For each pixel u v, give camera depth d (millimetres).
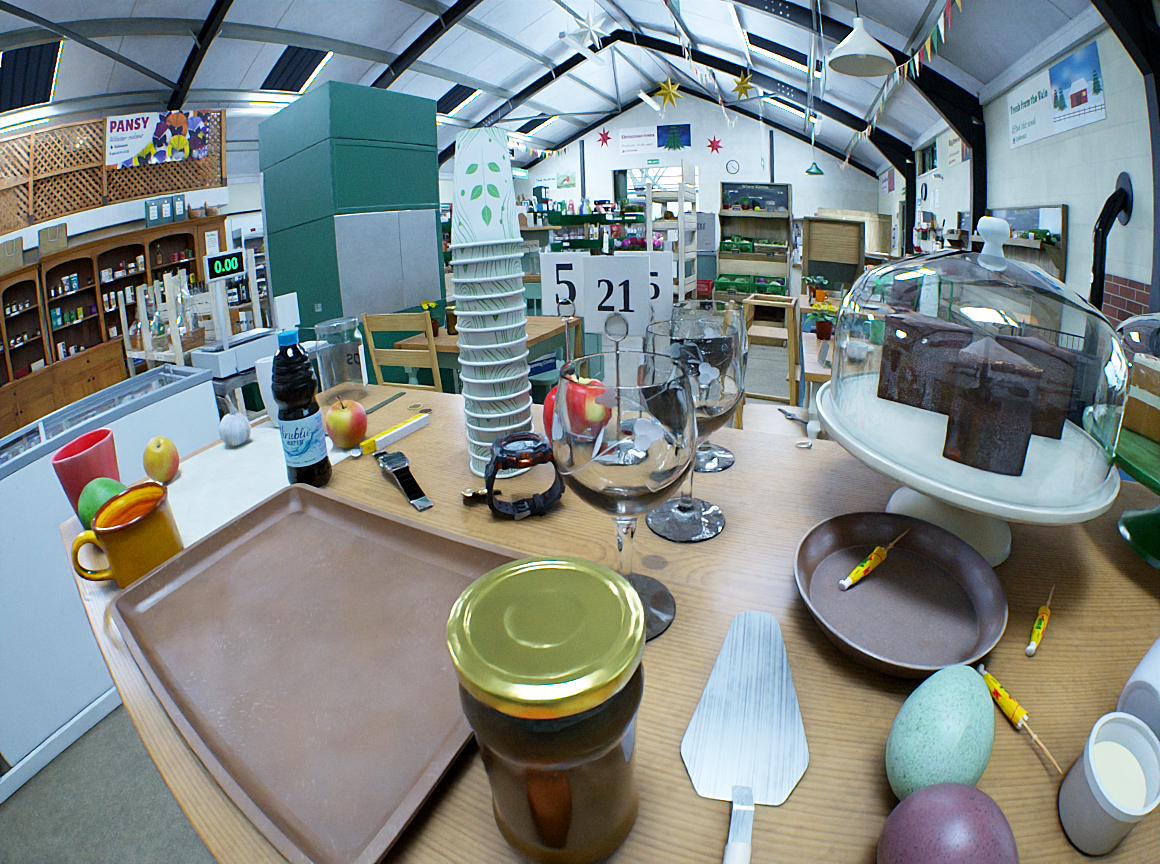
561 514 461
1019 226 3440
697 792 204
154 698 216
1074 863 89
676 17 7347
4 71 1451
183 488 503
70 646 854
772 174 12735
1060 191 2539
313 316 2138
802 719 236
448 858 173
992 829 101
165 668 238
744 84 6928
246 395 3390
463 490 489
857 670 261
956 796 122
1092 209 2077
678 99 13201
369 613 326
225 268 1514
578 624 156
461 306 484
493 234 457
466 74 8849
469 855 175
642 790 209
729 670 265
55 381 3216
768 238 5507
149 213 4243
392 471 517
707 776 210
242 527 406
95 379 3779
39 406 3010
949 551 326
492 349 490
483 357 492
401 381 2459
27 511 749
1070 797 115
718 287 5339
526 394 533
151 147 4093
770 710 237
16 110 2017
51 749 649
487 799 205
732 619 320
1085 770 111
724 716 239
